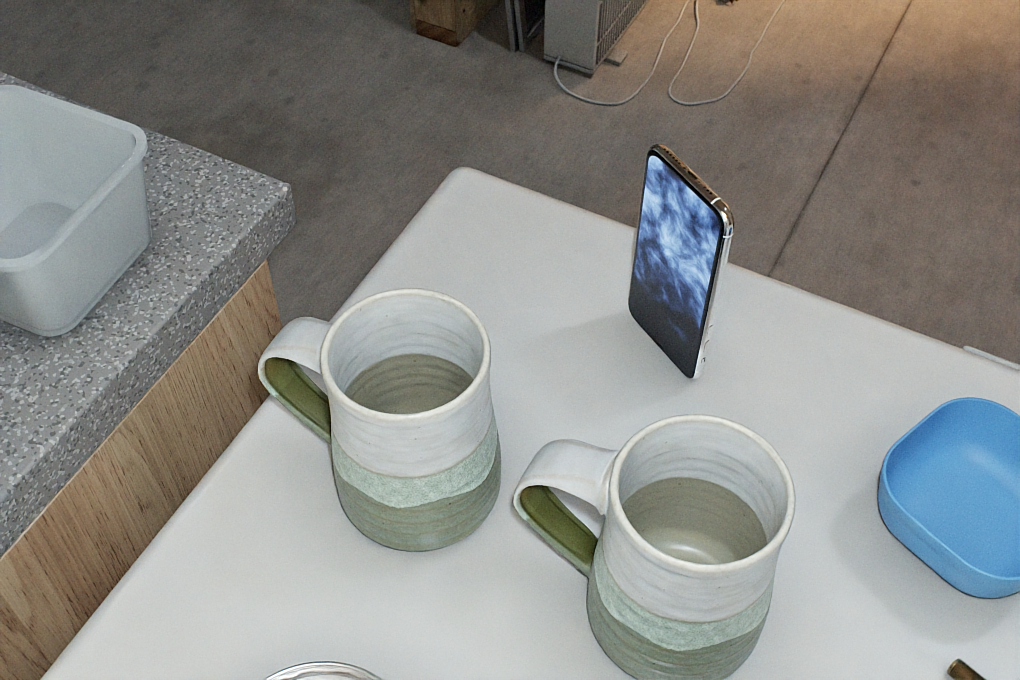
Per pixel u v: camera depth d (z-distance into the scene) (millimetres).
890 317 1952
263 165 2173
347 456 597
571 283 769
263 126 2241
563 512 615
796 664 605
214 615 621
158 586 631
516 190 824
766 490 553
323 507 662
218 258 788
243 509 661
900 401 711
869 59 2382
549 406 707
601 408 707
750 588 529
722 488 587
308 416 657
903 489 662
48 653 772
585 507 664
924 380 721
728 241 620
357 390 638
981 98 2308
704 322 671
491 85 2320
